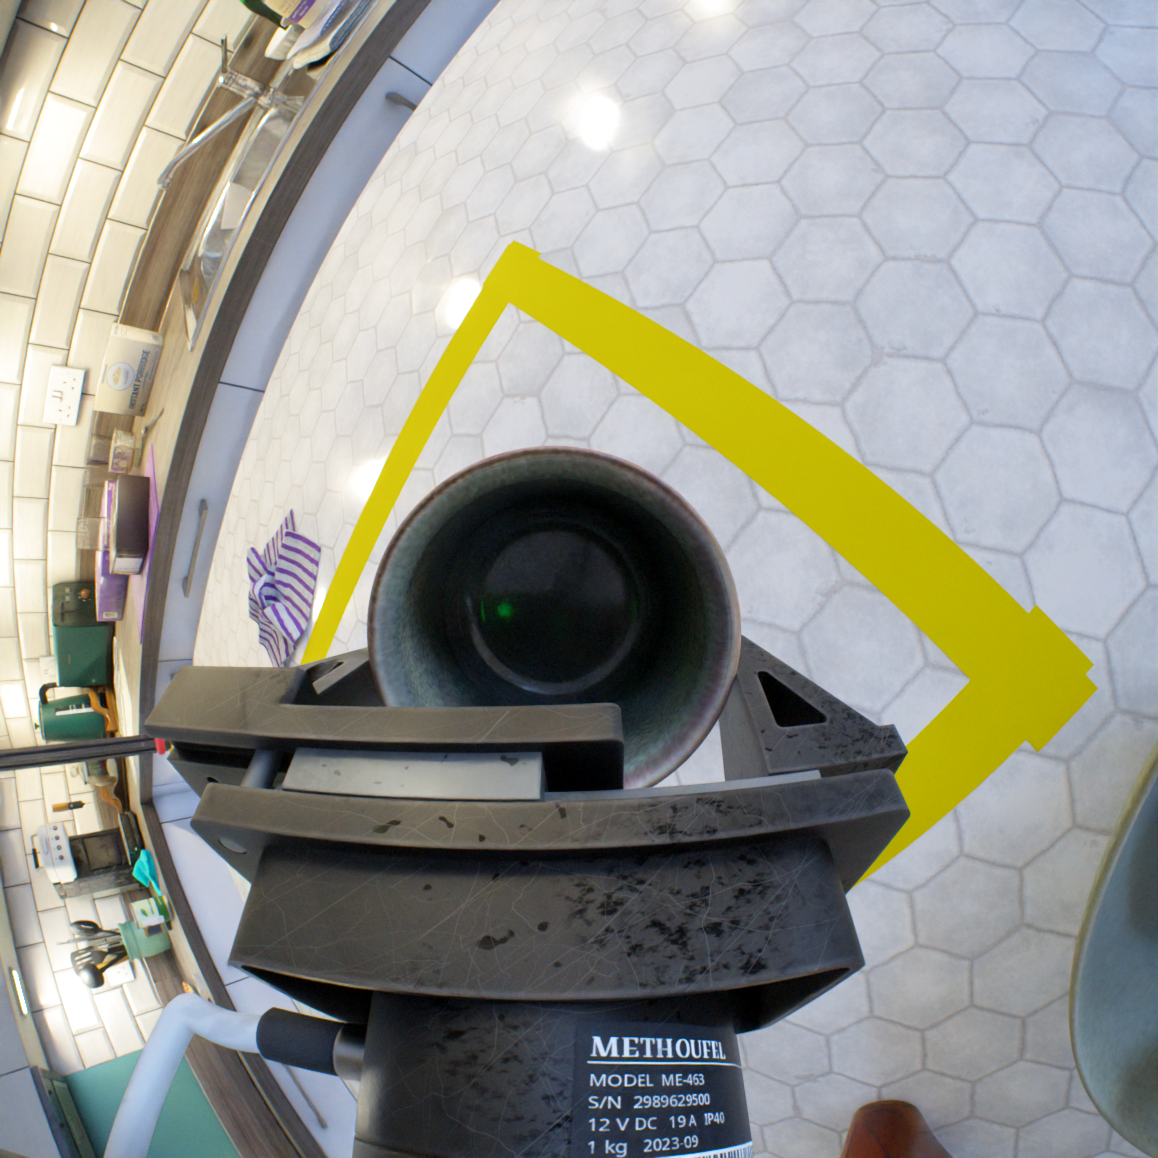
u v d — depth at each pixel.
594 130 0.289
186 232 0.755
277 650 0.520
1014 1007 0.151
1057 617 0.162
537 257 0.314
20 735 1.118
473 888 0.058
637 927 0.054
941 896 0.181
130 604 0.847
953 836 0.182
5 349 0.605
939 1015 0.172
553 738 0.074
